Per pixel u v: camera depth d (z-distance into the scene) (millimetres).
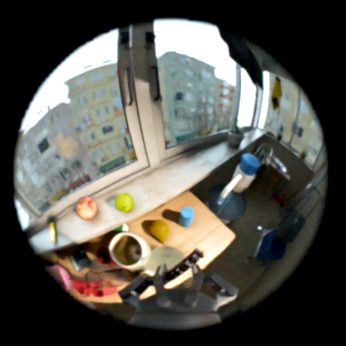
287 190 976
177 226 402
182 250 319
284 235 327
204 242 334
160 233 327
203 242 335
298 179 689
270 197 1184
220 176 912
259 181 1504
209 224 393
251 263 551
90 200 271
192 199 504
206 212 441
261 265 438
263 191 1314
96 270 201
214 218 412
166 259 292
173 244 341
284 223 412
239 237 876
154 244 343
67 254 194
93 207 269
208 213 435
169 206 483
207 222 402
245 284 346
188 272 243
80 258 208
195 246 326
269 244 444
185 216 341
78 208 225
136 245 326
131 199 295
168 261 286
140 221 425
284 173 789
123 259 243
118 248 266
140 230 391
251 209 1125
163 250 323
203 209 455
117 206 267
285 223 396
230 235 334
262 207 1096
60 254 141
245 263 586
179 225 405
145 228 399
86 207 243
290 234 308
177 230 388
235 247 794
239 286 360
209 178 754
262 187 1384
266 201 1151
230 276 522
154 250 323
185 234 372
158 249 326
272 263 347
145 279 75
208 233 362
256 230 866
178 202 497
